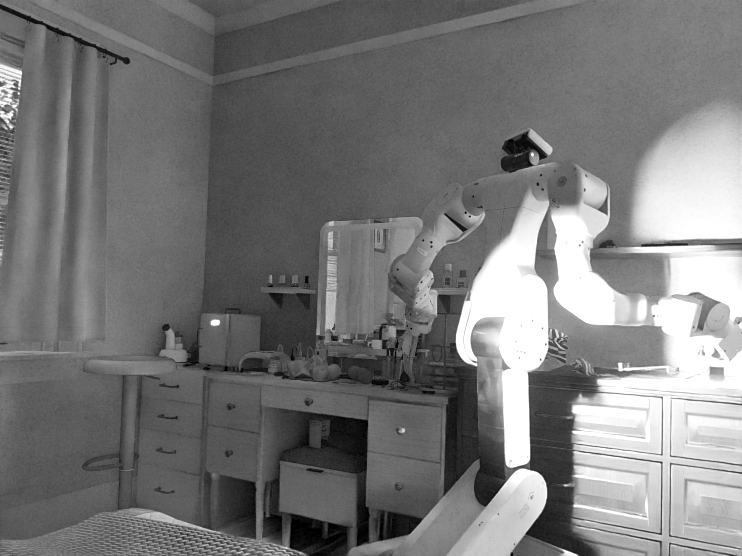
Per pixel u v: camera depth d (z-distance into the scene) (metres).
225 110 3.478
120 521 1.050
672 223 2.274
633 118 2.365
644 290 2.310
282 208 3.225
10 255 2.430
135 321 3.090
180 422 2.900
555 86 2.527
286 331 3.165
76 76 2.704
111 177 2.969
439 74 2.802
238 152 3.409
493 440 1.704
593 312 1.515
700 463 1.761
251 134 3.367
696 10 2.273
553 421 1.981
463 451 2.127
